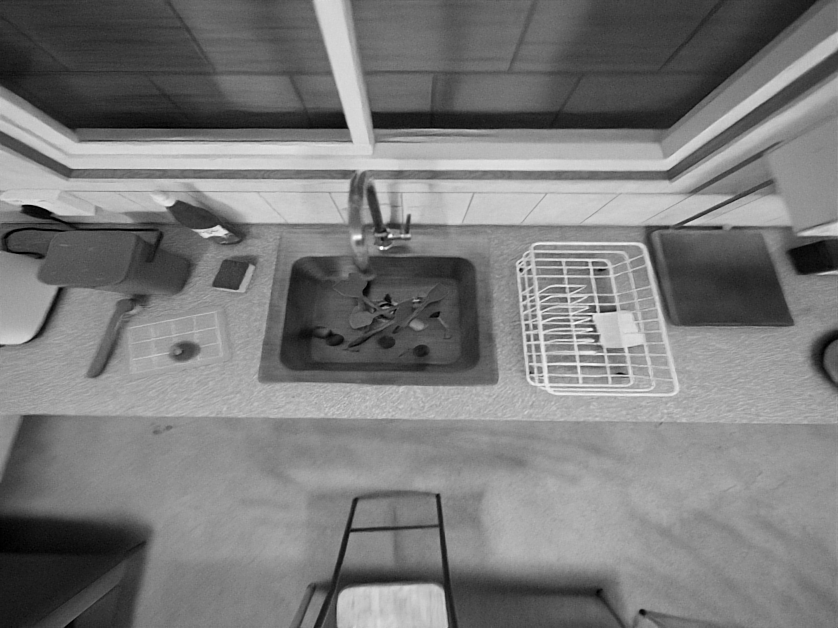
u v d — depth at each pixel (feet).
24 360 2.186
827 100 1.233
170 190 1.990
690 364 2.140
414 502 4.449
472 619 4.047
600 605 4.080
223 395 2.104
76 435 4.753
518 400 2.079
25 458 4.663
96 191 2.010
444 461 4.604
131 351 2.189
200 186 1.937
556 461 4.592
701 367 2.133
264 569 4.226
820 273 2.252
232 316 2.269
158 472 4.591
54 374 2.155
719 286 2.292
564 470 4.556
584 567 4.204
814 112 1.295
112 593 3.703
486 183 1.874
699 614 4.043
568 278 2.336
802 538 4.282
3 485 4.557
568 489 4.482
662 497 4.442
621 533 4.316
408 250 2.408
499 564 4.221
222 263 2.284
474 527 4.352
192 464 4.620
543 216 2.316
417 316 2.820
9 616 2.970
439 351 2.724
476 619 4.047
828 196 1.302
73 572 3.548
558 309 2.265
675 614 4.045
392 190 1.963
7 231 2.496
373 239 2.439
